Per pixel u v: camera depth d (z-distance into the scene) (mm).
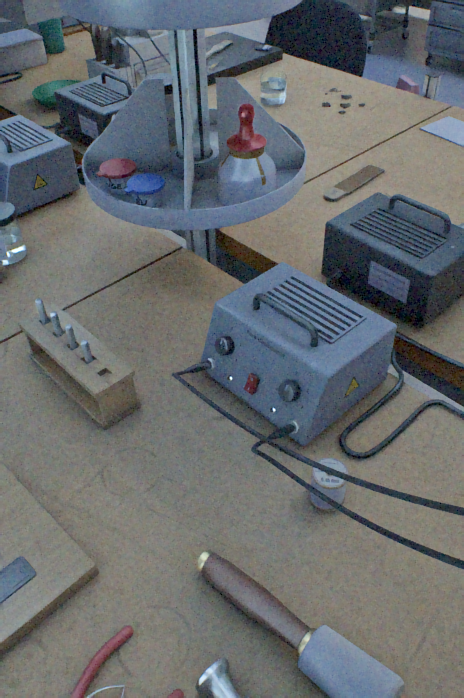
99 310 992
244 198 933
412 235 932
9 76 1781
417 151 1372
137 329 956
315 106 1569
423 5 4164
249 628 618
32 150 1178
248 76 1734
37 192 1202
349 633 613
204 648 605
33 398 855
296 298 825
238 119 986
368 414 811
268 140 1008
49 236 1155
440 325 945
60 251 1118
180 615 630
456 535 687
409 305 922
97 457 778
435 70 3834
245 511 716
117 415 811
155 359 906
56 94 1402
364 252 937
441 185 1259
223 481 747
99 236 1151
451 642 604
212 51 1781
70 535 699
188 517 712
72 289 1034
